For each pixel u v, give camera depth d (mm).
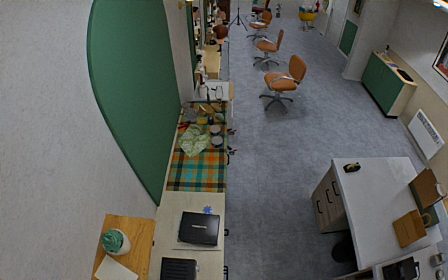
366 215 1292
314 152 2647
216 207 1220
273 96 3272
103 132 649
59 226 398
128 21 703
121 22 650
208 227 1027
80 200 506
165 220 1155
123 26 671
